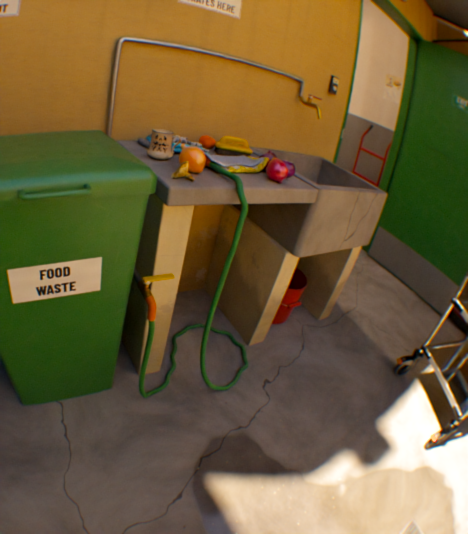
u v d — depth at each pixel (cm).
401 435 98.9
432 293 192.5
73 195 63.1
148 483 87.4
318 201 109.0
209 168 103.4
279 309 160.5
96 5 89.1
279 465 94.9
